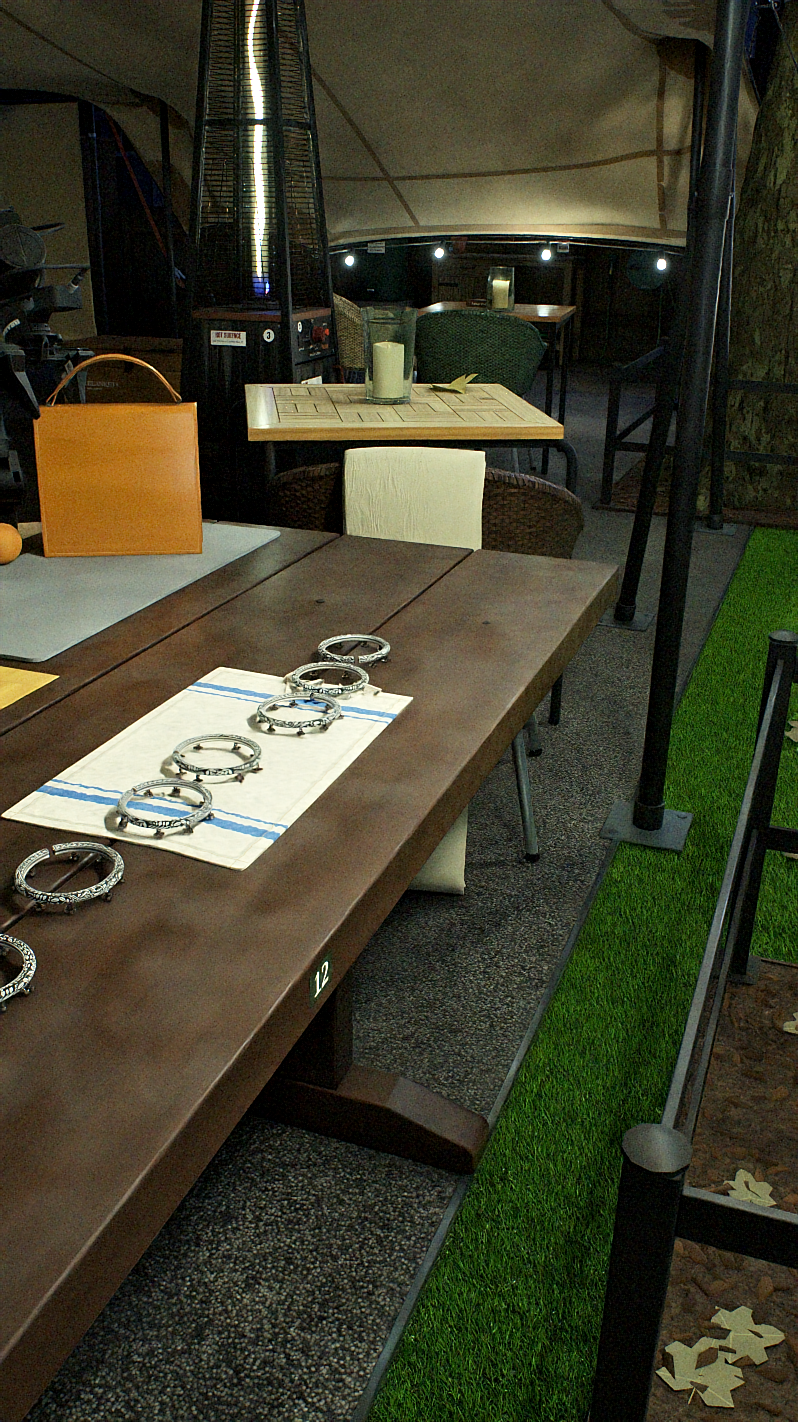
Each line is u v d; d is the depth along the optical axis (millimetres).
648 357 5641
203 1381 1300
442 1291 1429
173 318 7819
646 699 3165
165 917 772
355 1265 1452
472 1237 1499
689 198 5923
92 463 1500
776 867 2377
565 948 2088
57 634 1259
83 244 8296
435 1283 1442
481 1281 1446
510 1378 1320
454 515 2019
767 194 4906
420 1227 1510
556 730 2967
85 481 1506
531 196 6668
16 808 903
